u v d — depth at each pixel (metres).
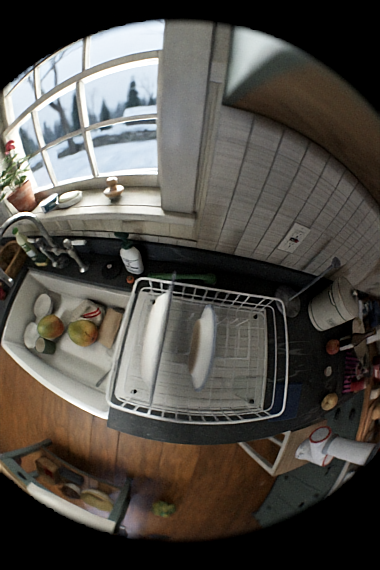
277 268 0.477
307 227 0.311
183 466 0.614
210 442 0.258
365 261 0.295
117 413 0.294
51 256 0.498
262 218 0.339
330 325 0.372
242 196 0.301
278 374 0.365
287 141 0.153
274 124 0.133
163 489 0.406
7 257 0.500
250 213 0.336
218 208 0.346
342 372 0.320
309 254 0.392
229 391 0.338
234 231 0.400
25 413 0.562
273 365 0.383
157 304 0.227
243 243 0.432
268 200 0.289
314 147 0.132
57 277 0.543
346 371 0.311
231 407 0.295
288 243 0.376
